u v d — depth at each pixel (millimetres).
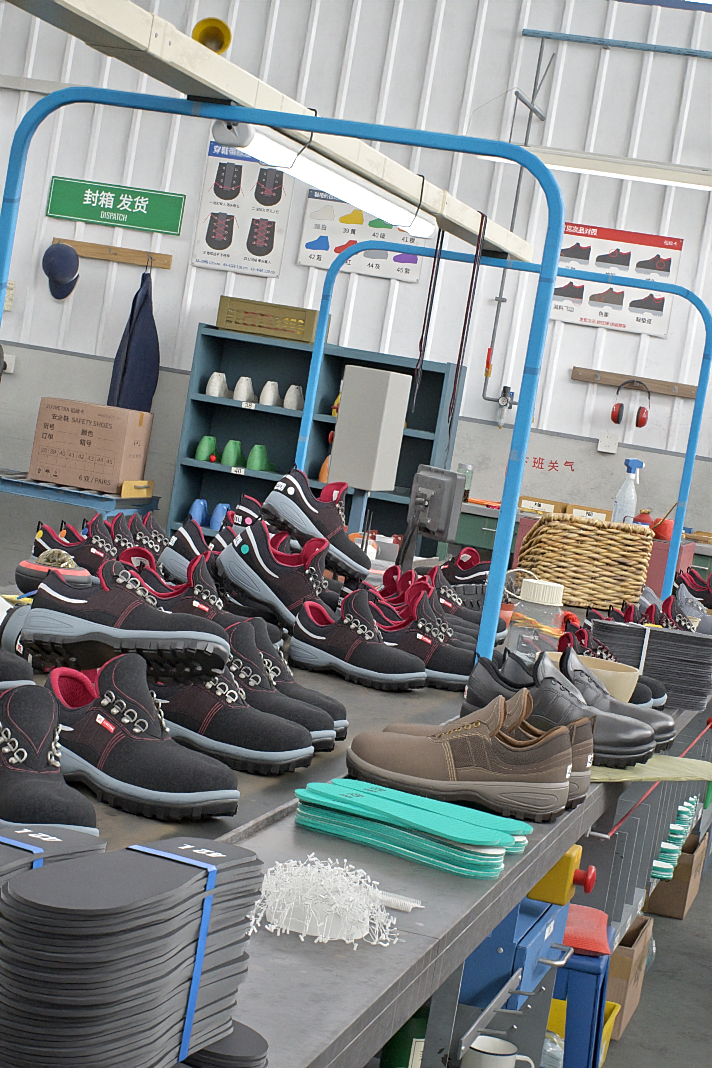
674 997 5011
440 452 9745
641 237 9807
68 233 10522
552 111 9899
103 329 10468
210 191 10314
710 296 9756
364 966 1994
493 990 2843
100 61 10463
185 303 10361
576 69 9885
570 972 3385
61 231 10531
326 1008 1839
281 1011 1809
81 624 2737
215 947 1493
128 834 2378
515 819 2840
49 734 2303
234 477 10272
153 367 10301
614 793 3433
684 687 4280
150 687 2913
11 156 3685
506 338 9994
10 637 3371
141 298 10297
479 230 5539
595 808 3220
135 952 1357
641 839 4241
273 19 10224
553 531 6211
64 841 1535
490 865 2446
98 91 3643
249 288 10298
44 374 10550
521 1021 3244
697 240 9765
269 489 10230
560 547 6220
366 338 10160
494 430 9999
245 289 10303
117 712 2533
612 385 9839
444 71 10039
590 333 9896
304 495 4494
